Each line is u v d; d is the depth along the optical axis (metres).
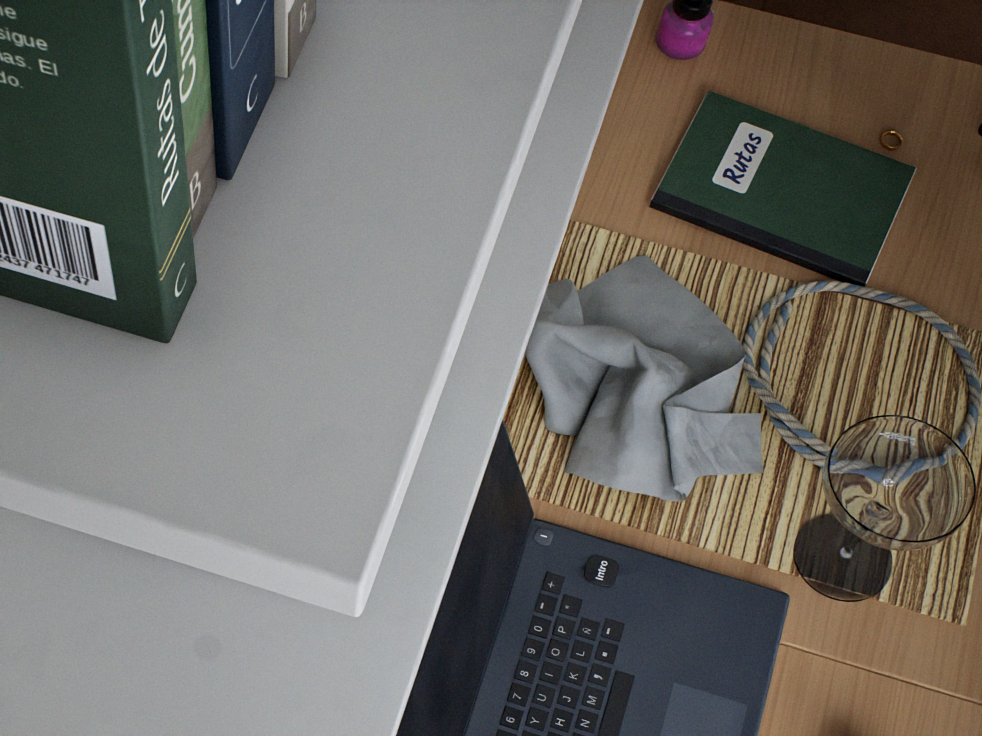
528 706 1.298
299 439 0.415
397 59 0.470
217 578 0.837
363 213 0.446
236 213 0.446
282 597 0.833
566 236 1.512
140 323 0.422
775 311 1.475
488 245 0.446
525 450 1.413
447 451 0.869
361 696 0.809
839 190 1.522
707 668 1.312
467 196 0.448
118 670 0.816
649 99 1.586
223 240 0.442
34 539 0.848
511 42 0.472
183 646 0.821
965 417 1.426
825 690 1.319
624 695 1.301
